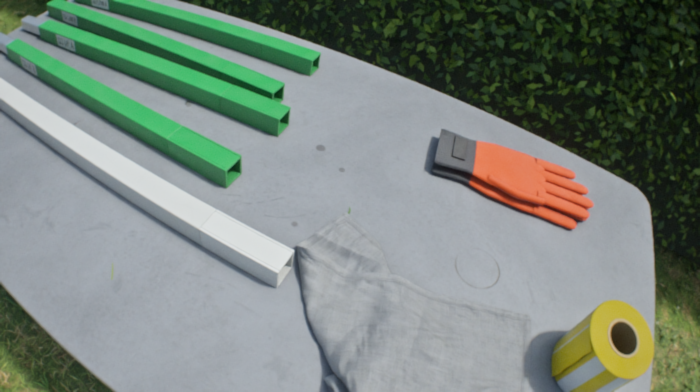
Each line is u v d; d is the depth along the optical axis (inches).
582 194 21.79
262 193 19.44
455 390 13.55
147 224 17.28
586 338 13.39
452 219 20.00
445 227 19.60
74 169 18.59
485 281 17.80
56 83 22.08
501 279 17.97
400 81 27.45
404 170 21.79
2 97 19.69
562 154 25.02
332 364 13.88
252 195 19.27
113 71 24.33
